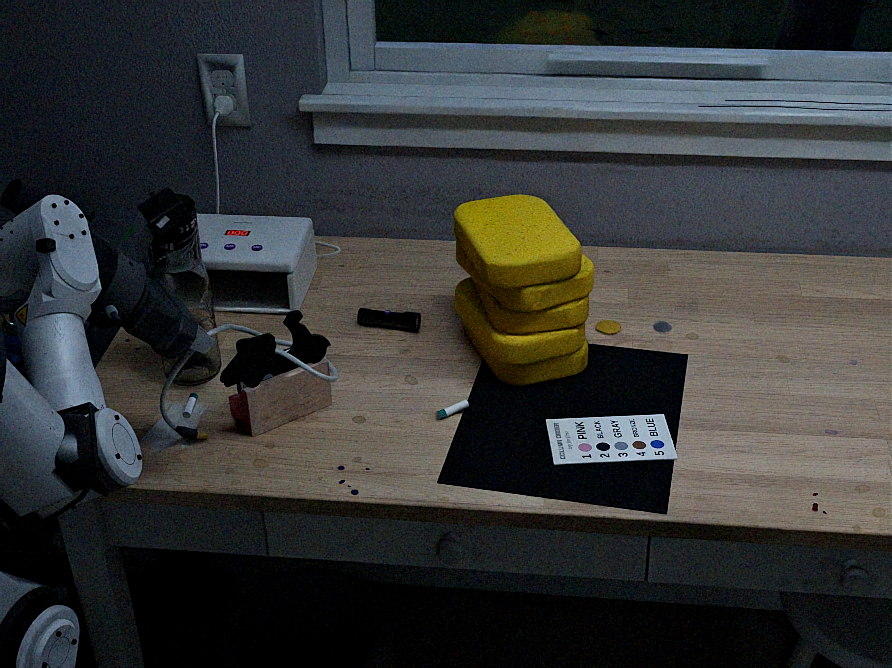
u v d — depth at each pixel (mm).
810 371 1677
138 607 2256
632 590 2366
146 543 1606
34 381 1253
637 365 1692
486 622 2342
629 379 1665
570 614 2354
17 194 1330
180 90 1933
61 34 1907
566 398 1633
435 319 1808
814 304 1818
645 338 1753
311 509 1492
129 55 1912
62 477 1142
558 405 1620
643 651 2273
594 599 2385
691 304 1826
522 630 2323
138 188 2036
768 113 1809
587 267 1612
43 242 1262
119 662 1714
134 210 2059
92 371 1275
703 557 1505
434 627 2334
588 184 1935
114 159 2012
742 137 1850
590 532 1460
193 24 1873
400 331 1783
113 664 1718
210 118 1947
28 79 1954
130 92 1945
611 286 1874
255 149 1972
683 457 1530
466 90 1905
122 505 1575
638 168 1911
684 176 1909
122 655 1706
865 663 1651
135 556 2301
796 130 1834
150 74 1925
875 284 1861
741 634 2303
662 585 2350
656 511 1445
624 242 1982
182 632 2338
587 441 1552
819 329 1763
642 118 1835
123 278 1369
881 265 1908
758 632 2306
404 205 1994
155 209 1382
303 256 1840
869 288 1852
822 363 1692
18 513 1157
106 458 1176
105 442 1179
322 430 1593
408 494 1484
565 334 1626
